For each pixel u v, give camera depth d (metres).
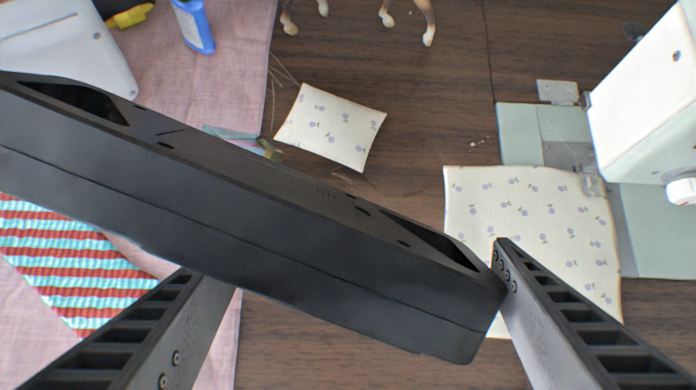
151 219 0.121
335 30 0.502
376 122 0.447
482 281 0.132
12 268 0.380
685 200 0.327
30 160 0.116
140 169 0.119
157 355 0.099
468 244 0.418
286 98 0.464
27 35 0.339
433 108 0.474
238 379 0.362
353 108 0.445
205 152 0.138
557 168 0.456
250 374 0.364
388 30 0.508
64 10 0.350
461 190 0.437
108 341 0.105
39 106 0.114
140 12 0.470
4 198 0.397
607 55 0.519
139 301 0.116
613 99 0.337
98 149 0.117
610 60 0.516
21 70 0.352
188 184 0.120
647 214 0.444
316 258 0.126
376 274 0.128
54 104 0.116
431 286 0.130
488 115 0.476
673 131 0.287
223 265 0.125
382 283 0.129
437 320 0.132
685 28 0.273
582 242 0.426
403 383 0.371
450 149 0.457
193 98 0.455
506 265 0.142
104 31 0.367
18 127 0.115
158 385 0.100
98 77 0.396
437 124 0.467
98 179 0.118
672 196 0.329
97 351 0.097
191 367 0.119
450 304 0.131
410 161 0.448
